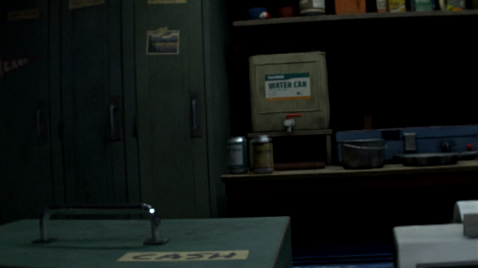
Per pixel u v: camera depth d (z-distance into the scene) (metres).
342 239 2.087
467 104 2.399
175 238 0.471
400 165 1.899
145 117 2.042
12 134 2.126
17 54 2.126
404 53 2.442
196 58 2.015
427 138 1.965
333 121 2.489
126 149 2.054
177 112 2.024
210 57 2.010
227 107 2.282
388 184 1.748
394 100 2.450
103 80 2.068
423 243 0.460
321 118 2.174
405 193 2.394
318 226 2.496
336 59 2.489
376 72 2.462
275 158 2.415
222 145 2.147
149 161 2.039
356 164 1.785
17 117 2.123
